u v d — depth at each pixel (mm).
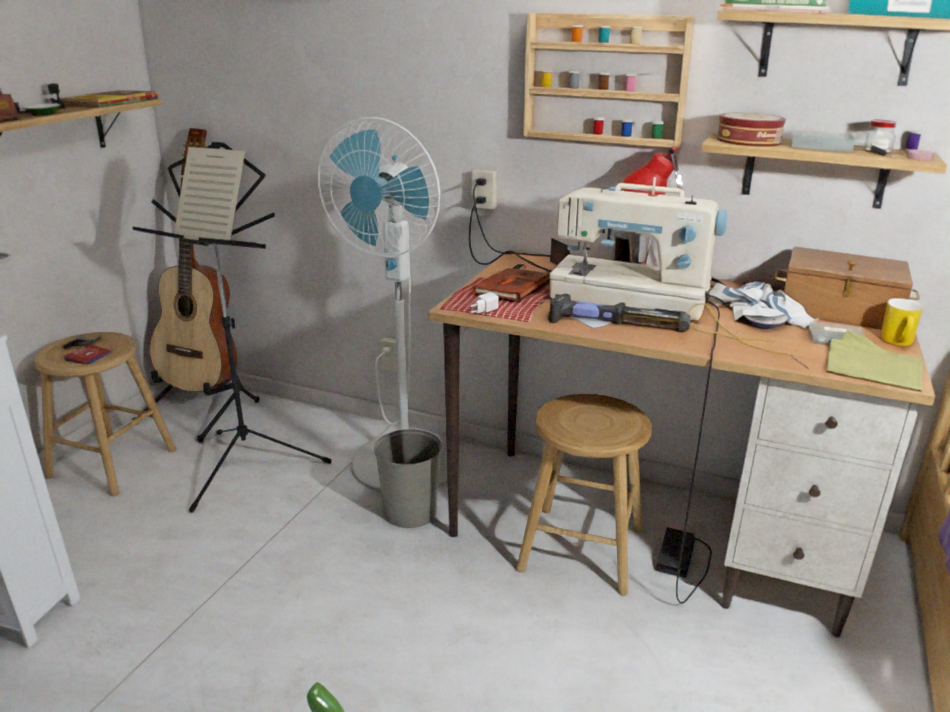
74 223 2579
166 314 2874
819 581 1865
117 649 1875
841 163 1807
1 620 1851
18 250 2395
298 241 2790
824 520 1795
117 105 2424
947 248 1961
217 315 2833
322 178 2641
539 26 2140
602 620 1993
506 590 2097
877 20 1658
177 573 2141
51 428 2505
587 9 2081
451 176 2446
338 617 1996
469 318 1933
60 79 2421
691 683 1799
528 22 2102
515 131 2303
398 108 2423
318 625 1968
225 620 1978
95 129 2587
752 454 1801
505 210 2420
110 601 2031
